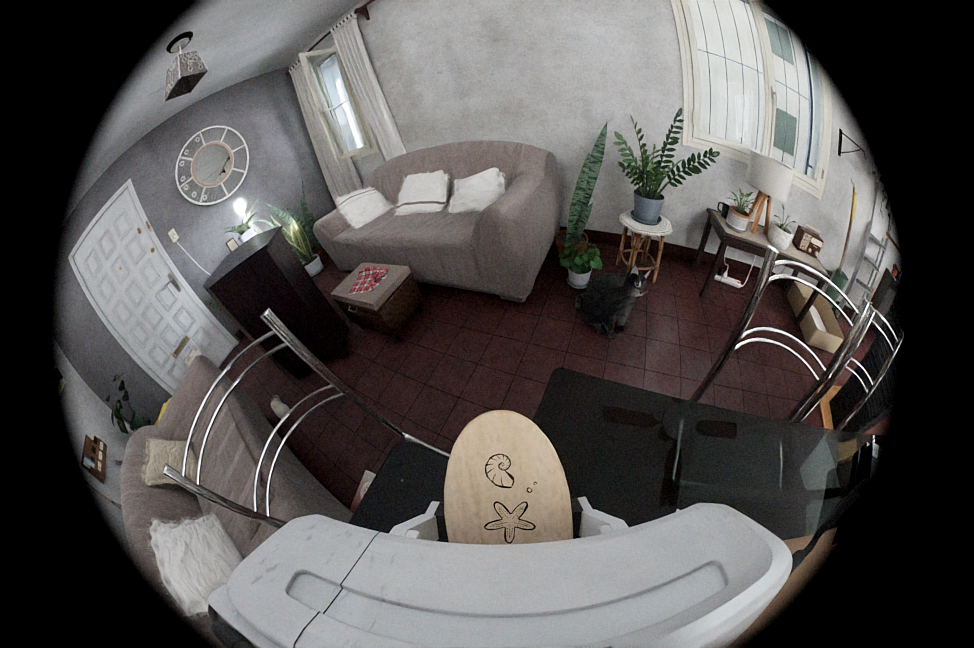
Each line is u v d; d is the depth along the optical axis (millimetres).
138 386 770
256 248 897
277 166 1841
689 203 1216
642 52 673
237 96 1041
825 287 691
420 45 1087
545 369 1161
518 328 1368
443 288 1742
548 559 61
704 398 836
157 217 833
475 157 1452
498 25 857
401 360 1367
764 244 767
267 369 1534
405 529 91
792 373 667
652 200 1043
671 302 1256
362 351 1473
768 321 938
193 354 1402
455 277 1435
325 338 1303
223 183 1376
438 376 1251
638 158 1207
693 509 62
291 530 63
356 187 2377
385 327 1343
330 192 2442
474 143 1444
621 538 63
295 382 1392
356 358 1442
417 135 1732
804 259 610
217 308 1566
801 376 619
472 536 94
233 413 724
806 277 828
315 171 2276
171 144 671
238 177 1499
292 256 1140
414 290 1463
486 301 1565
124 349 643
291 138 1841
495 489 105
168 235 999
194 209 1185
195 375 742
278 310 1068
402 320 1416
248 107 1224
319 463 985
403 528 91
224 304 883
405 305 1417
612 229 1671
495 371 1210
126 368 650
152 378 946
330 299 1982
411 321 1573
